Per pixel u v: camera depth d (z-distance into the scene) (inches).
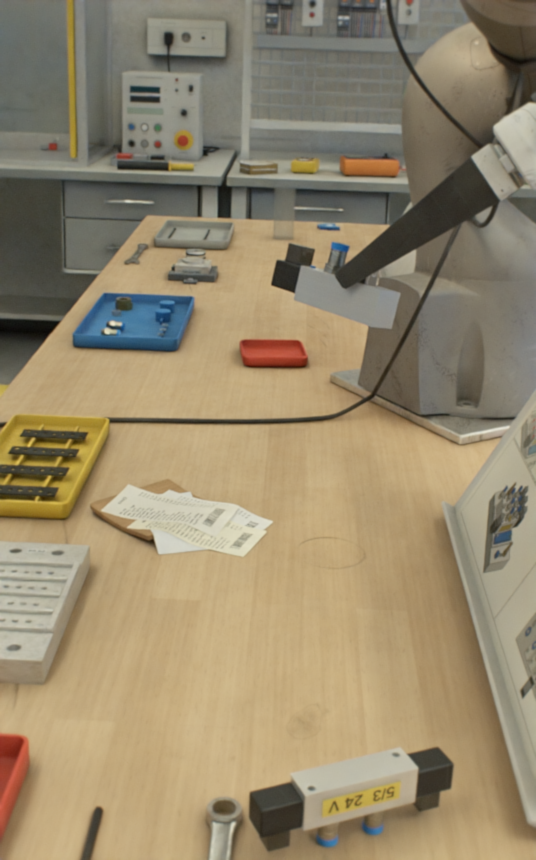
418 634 34.79
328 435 51.08
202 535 40.55
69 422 50.32
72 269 155.54
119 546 39.82
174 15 172.74
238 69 175.02
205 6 172.12
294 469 47.12
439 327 51.97
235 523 41.65
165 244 90.10
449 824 26.61
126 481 45.33
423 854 25.62
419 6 156.66
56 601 34.40
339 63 174.11
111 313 69.84
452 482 46.35
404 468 47.62
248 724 30.10
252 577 37.96
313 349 64.19
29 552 37.40
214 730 29.79
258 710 30.72
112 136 172.07
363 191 150.23
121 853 25.34
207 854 25.40
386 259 27.92
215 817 26.04
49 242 185.44
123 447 48.85
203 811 26.76
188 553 39.49
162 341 62.51
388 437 51.09
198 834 26.00
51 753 28.65
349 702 31.22
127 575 37.80
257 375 59.22
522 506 36.75
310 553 39.80
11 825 26.08
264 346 63.59
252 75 160.53
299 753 28.98
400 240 27.56
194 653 33.34
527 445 39.07
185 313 70.44
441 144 50.62
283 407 54.52
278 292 77.11
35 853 25.25
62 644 33.57
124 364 60.29
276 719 30.35
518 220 52.32
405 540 41.04
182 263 80.09
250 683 31.94
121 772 28.03
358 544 40.60
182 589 37.01
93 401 54.44
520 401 52.55
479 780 28.19
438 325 51.92
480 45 49.29
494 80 48.90
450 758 28.99
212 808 26.46
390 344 53.40
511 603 33.77
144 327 67.01
